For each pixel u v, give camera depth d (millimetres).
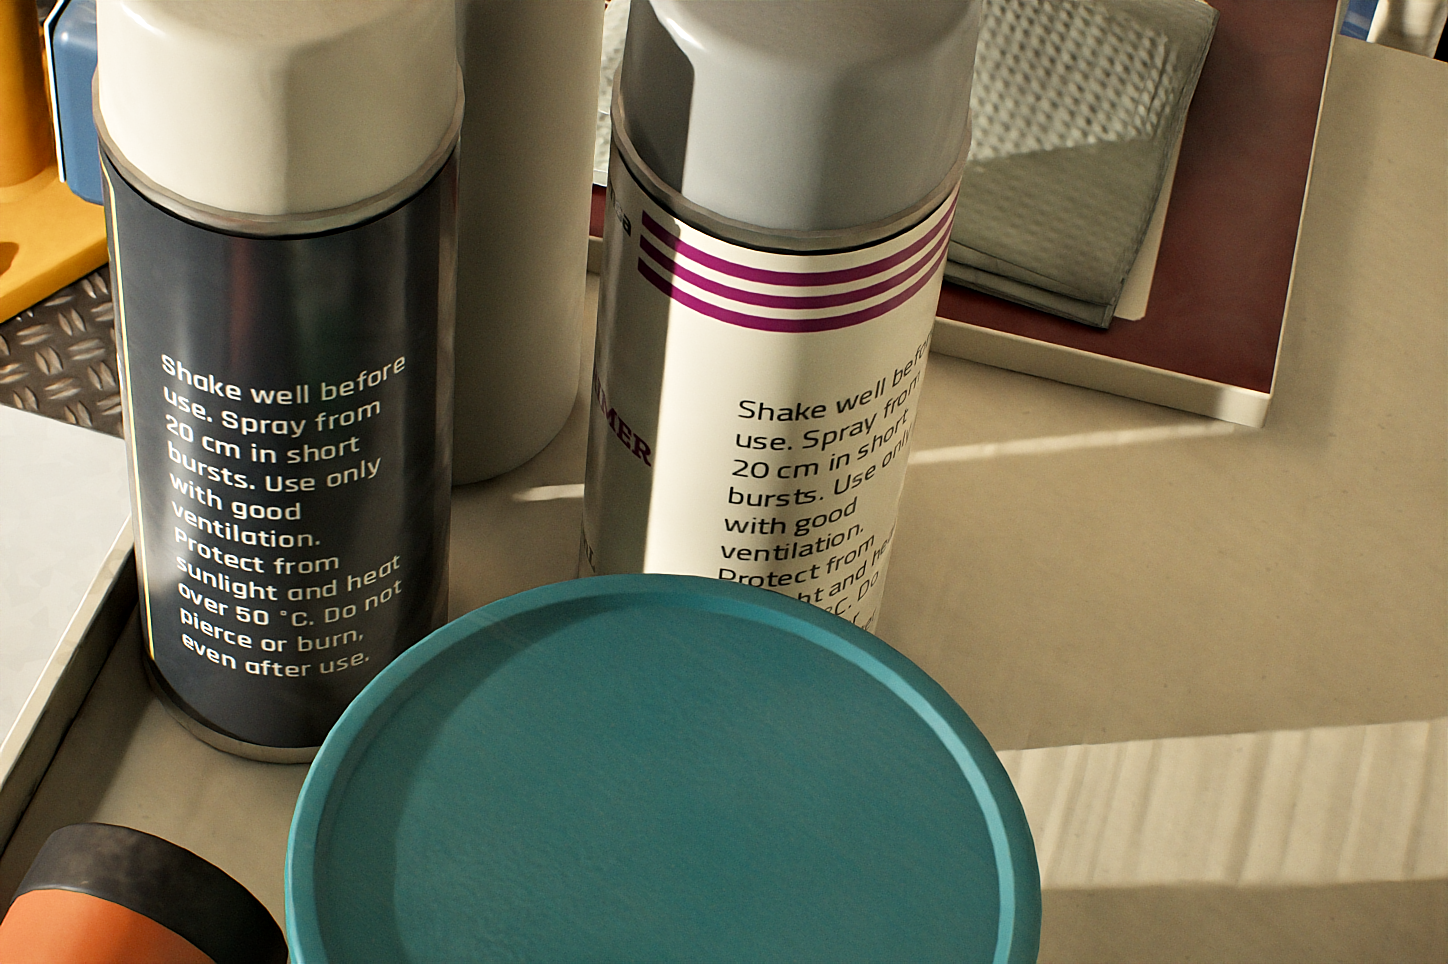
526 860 548
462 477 732
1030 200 789
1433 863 696
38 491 1152
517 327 702
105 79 564
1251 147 817
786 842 556
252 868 668
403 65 552
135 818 673
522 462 739
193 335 589
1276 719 717
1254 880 689
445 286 607
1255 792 704
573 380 742
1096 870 687
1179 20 823
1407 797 706
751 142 558
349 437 611
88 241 2395
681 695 574
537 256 689
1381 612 739
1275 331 777
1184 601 736
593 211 782
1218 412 770
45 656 1106
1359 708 721
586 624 582
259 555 632
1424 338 797
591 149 689
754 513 629
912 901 550
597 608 584
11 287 2361
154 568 655
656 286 595
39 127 2395
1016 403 771
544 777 560
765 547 637
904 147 565
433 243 591
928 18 557
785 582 647
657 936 541
